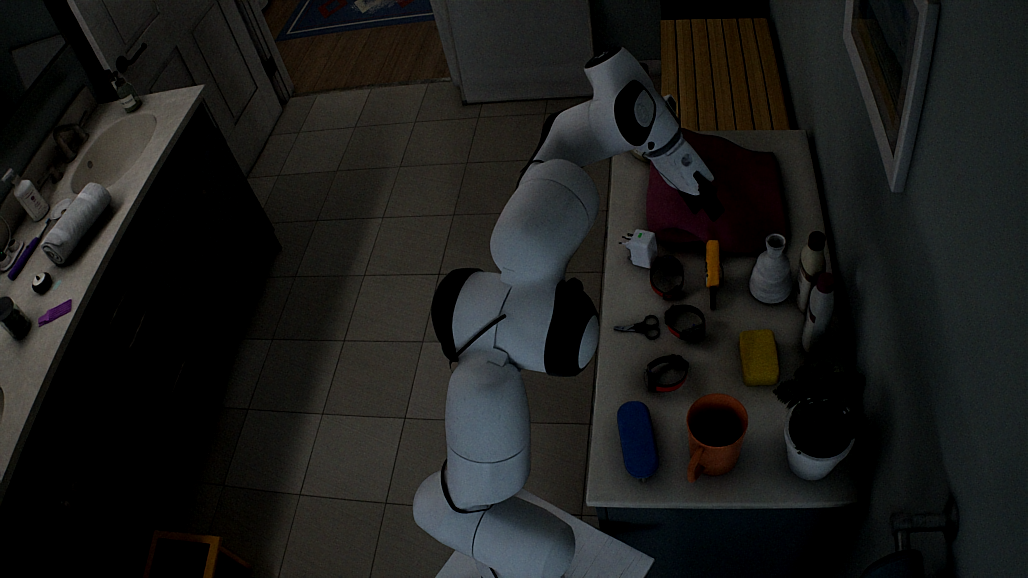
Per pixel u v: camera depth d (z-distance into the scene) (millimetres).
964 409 788
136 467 2147
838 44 1436
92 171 2410
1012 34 605
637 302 1600
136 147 2530
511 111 3438
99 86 2610
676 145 1260
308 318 2863
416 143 3410
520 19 3301
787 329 1492
